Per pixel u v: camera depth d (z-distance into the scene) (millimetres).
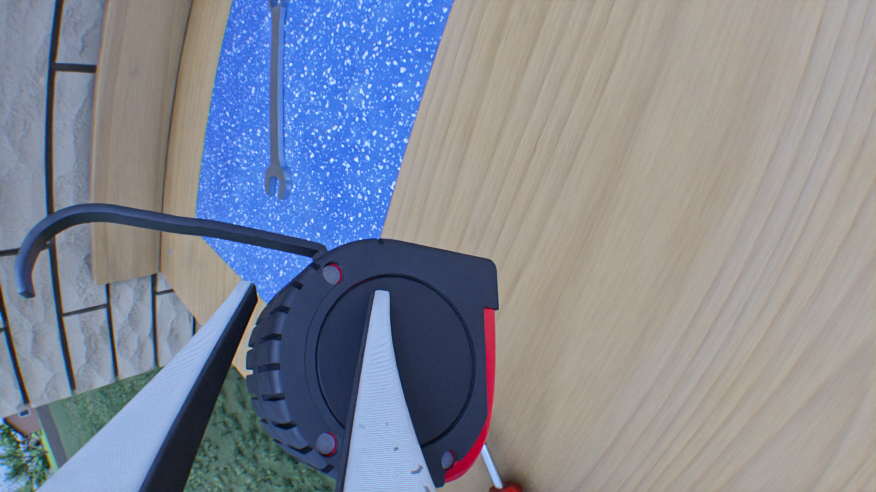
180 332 601
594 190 202
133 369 549
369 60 265
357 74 272
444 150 244
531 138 216
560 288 218
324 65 287
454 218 247
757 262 165
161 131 435
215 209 396
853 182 138
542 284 224
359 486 64
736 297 172
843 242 143
